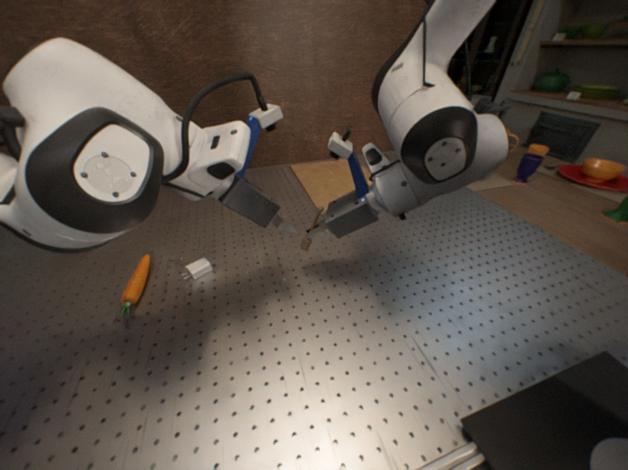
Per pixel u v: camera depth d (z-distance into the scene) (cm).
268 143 102.0
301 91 94.6
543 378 39.3
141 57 75.3
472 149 29.9
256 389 38.1
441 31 29.6
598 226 90.5
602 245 82.2
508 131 130.8
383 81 34.6
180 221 74.2
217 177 29.9
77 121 20.4
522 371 40.1
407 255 62.2
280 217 40.0
